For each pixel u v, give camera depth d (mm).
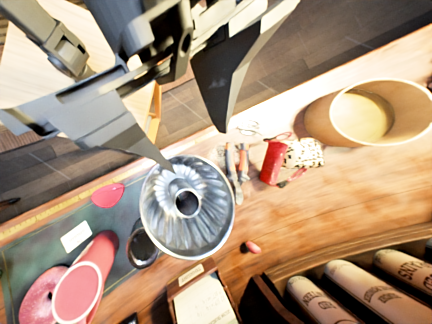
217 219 332
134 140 76
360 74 451
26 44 429
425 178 430
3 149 1256
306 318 340
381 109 441
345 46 1456
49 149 1272
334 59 1445
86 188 393
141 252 323
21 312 345
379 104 431
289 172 421
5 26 1341
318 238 408
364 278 348
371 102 445
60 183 1250
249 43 85
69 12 442
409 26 1476
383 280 351
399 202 423
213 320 318
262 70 1421
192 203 335
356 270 362
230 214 299
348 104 428
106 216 388
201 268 367
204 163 321
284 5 80
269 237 402
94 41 439
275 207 410
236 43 90
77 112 56
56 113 55
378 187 425
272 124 432
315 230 409
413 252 390
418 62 455
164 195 396
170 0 55
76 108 56
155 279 381
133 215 391
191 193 372
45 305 357
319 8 1478
